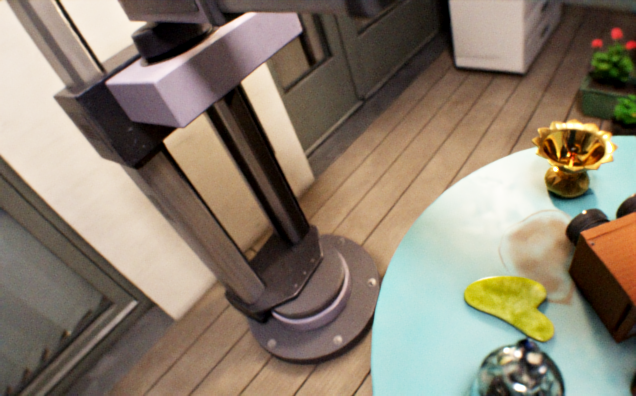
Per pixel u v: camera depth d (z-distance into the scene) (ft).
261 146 3.289
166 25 1.800
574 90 5.276
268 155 3.383
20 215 3.309
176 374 3.836
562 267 1.148
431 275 1.293
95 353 4.240
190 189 2.778
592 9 7.030
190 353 3.991
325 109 6.162
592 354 0.928
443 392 0.998
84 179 3.215
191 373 3.795
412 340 1.142
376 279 3.806
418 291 1.263
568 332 0.997
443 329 1.136
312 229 4.134
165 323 4.423
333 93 6.201
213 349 3.946
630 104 3.911
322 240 4.446
